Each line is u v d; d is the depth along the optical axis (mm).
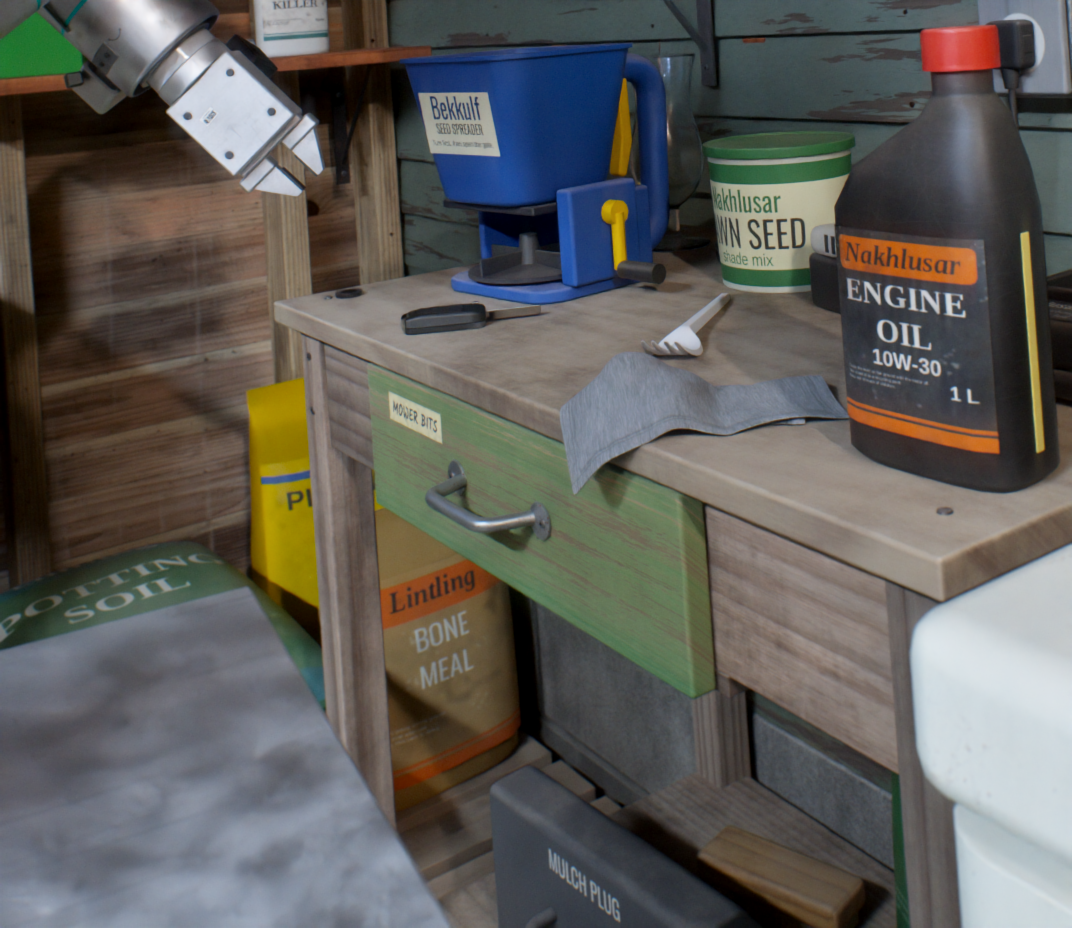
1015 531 607
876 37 1298
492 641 1774
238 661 475
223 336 2093
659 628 764
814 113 1362
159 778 402
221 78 1051
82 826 380
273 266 2102
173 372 2042
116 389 1993
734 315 1060
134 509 2000
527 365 951
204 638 495
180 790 395
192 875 354
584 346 994
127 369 2002
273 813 380
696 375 832
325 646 1237
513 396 880
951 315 652
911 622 621
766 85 1427
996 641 384
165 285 2045
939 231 655
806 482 682
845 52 1332
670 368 823
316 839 366
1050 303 817
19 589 1680
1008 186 650
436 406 985
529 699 1910
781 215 1122
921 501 645
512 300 1168
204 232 2083
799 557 691
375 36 2164
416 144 2129
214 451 2075
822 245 1051
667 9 1564
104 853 367
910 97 1256
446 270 1342
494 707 1764
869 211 689
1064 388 767
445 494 934
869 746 655
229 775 401
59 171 1963
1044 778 361
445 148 1202
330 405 1209
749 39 1452
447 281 1284
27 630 1552
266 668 468
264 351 2126
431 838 1630
